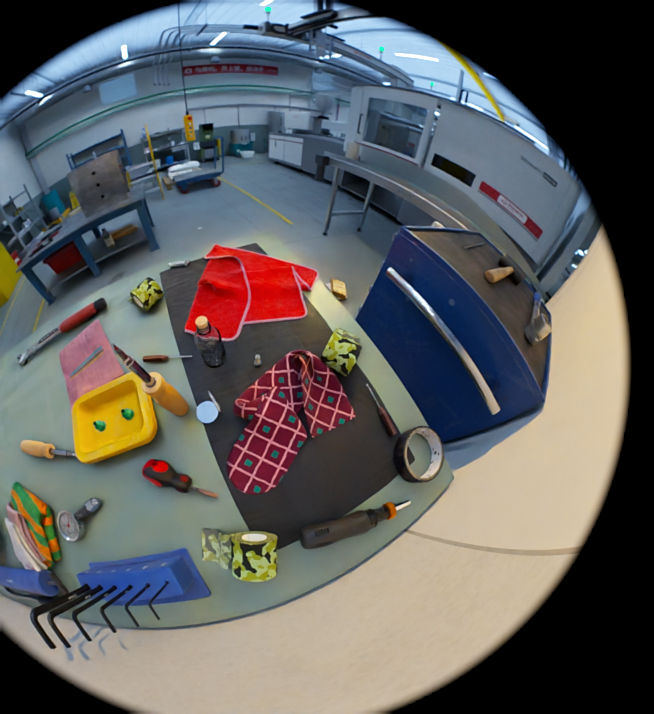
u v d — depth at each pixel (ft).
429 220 5.973
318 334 1.228
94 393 0.950
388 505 0.724
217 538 0.725
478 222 2.765
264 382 1.078
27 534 0.468
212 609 0.543
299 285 1.380
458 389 1.138
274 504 0.810
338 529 0.656
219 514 0.789
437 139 3.097
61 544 0.591
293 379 1.079
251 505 0.809
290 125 10.305
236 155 15.897
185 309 1.333
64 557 0.551
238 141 14.487
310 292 1.402
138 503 0.788
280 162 12.854
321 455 0.909
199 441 0.947
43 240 4.292
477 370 0.833
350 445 0.926
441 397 1.317
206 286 1.370
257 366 1.116
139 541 0.694
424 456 0.870
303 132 10.246
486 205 3.235
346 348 0.969
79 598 0.285
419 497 0.770
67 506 0.719
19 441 0.851
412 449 0.895
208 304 1.326
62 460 0.844
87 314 1.286
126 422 0.964
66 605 0.206
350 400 1.034
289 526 0.760
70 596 0.282
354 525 0.662
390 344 1.717
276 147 11.979
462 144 2.396
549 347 0.656
